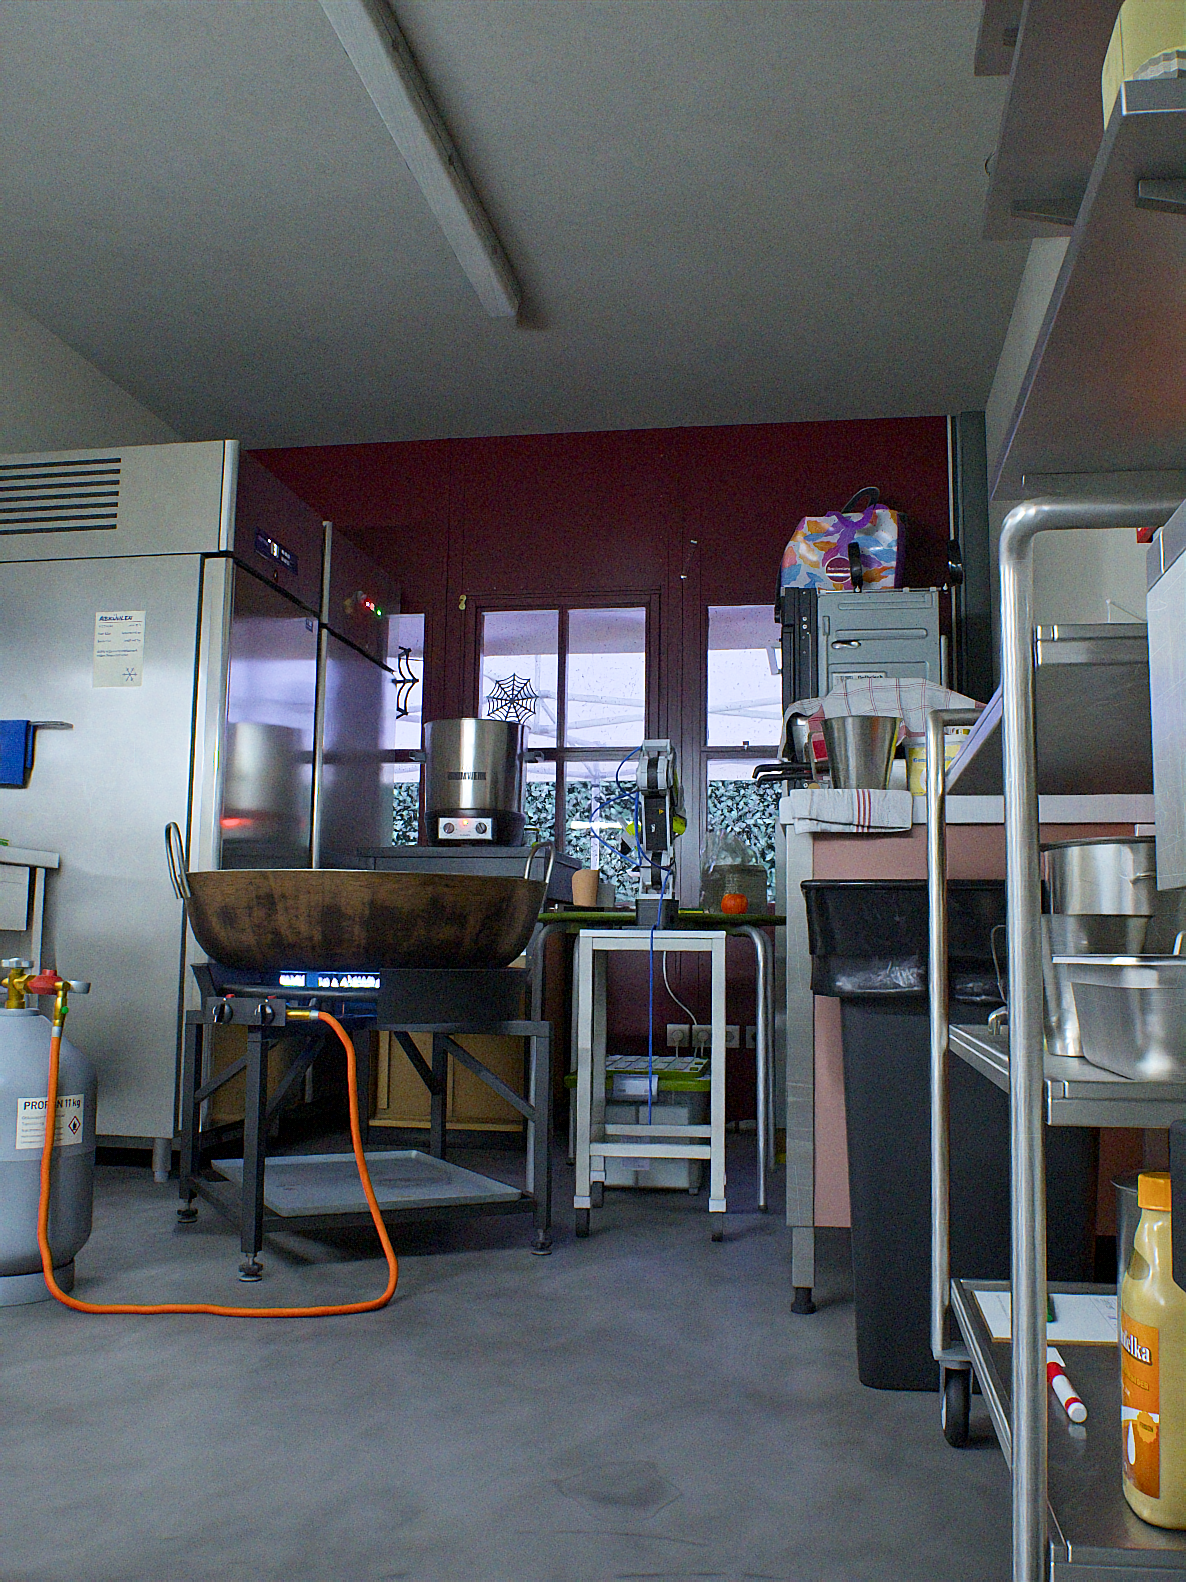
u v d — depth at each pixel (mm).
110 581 3753
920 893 1934
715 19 2885
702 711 5048
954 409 4982
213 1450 1658
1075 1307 1605
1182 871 788
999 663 4673
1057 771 1563
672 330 4386
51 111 3218
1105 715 1198
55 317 4313
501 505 5279
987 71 1941
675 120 3254
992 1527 1456
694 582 5116
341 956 2681
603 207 3653
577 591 5180
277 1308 2282
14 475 3842
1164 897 1470
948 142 3319
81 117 3244
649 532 5170
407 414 5109
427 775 4679
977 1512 1497
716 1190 2954
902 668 4376
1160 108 994
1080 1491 1052
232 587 3712
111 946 3624
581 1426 1775
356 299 4194
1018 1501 935
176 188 3565
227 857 3708
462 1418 1799
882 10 2843
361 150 3392
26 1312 2262
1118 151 1045
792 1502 1528
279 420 5175
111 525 3772
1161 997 1021
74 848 3675
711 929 3567
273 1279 2546
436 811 4603
